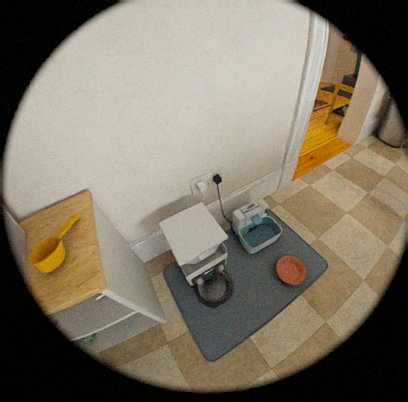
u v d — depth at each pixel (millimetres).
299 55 651
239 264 880
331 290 748
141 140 550
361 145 1532
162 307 767
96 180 548
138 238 812
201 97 566
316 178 1270
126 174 592
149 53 419
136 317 690
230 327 690
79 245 391
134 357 622
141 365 600
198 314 735
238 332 674
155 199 725
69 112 404
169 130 579
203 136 661
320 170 1327
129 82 437
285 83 705
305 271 789
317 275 802
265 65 607
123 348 647
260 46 552
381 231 917
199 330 690
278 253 902
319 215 1046
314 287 769
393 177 1210
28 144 387
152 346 655
